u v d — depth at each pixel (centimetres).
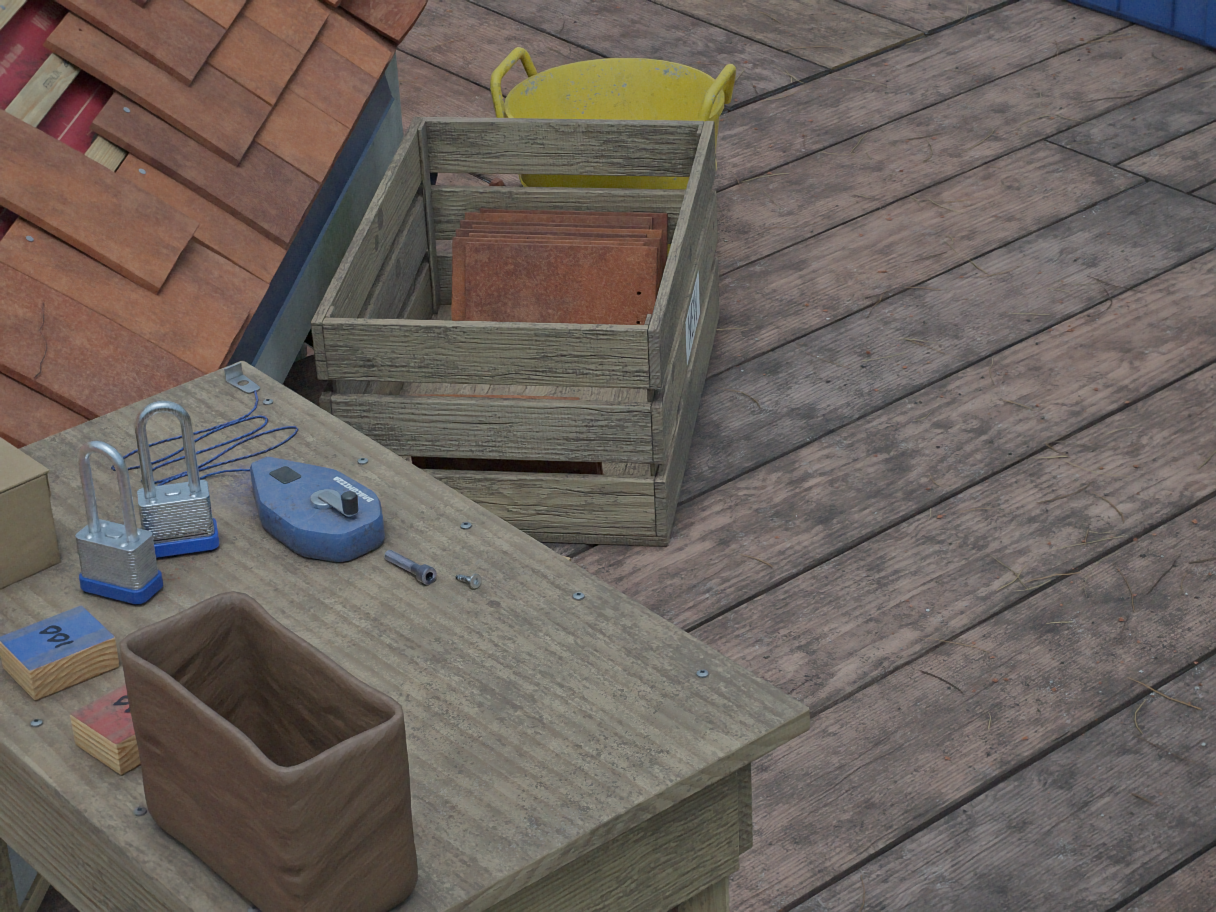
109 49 327.4
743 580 326.7
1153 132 435.2
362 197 371.3
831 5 490.0
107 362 282.0
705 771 169.0
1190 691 303.2
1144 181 420.4
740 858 281.2
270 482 196.0
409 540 193.2
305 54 356.8
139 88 324.6
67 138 317.7
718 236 409.4
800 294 391.5
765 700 174.4
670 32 482.1
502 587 187.4
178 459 204.5
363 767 151.4
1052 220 409.2
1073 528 333.7
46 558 191.8
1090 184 419.4
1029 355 372.6
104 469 203.9
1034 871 277.3
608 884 171.5
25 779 178.2
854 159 431.5
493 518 195.3
